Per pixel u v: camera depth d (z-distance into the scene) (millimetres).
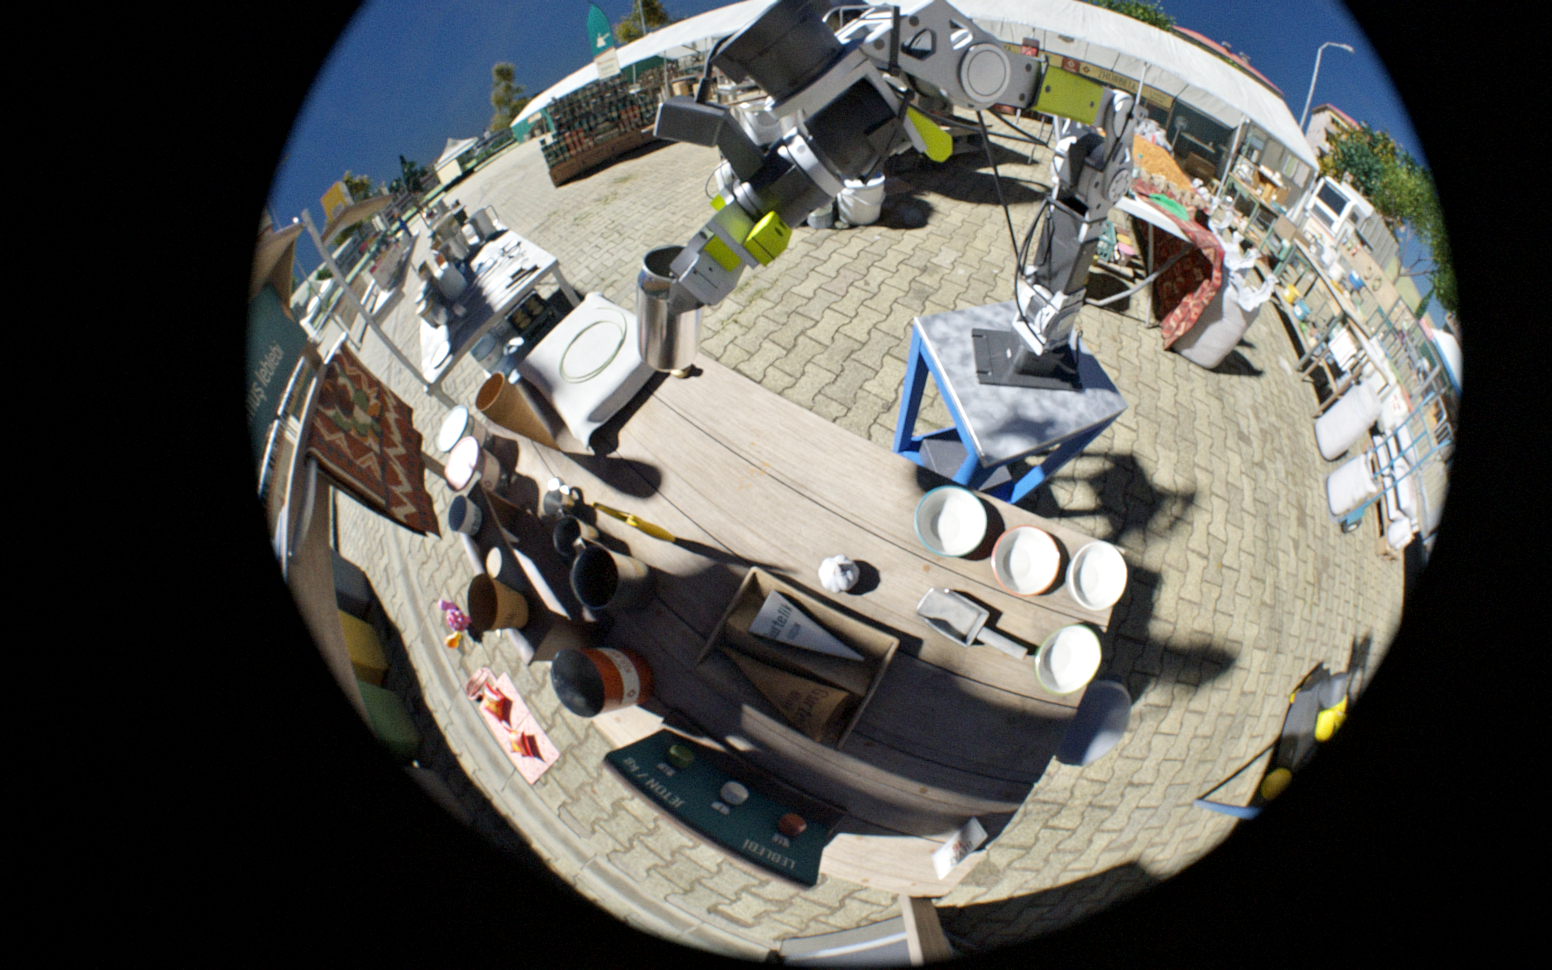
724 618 347
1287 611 493
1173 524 993
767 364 1597
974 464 525
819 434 556
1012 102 192
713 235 212
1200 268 1318
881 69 159
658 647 335
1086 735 378
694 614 373
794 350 1649
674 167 3618
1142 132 2030
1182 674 577
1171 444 1228
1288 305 1654
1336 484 675
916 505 478
